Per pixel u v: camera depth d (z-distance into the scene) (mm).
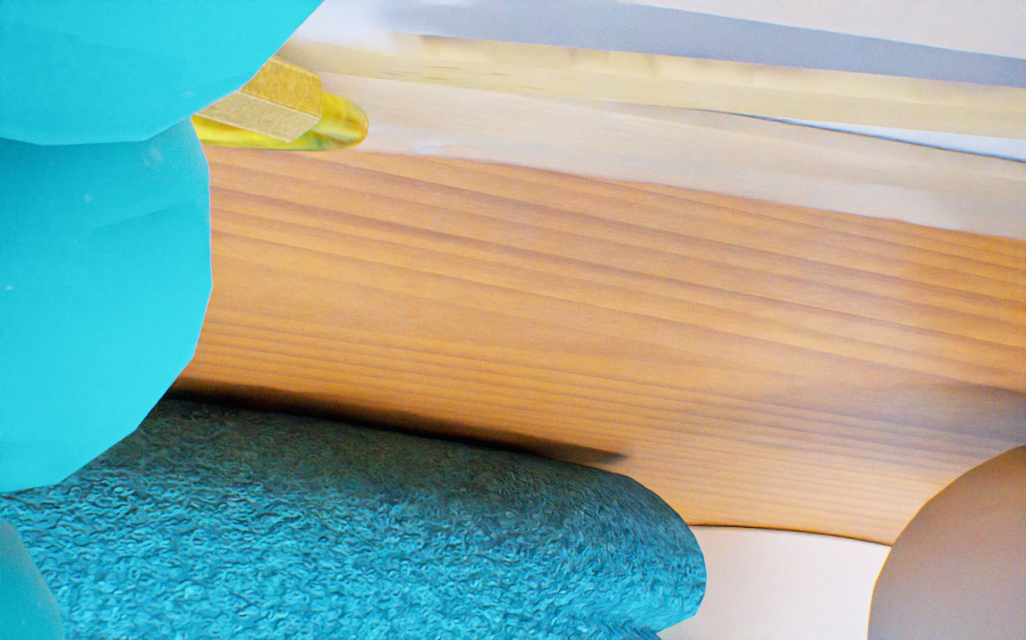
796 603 403
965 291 224
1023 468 270
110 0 59
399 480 309
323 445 310
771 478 351
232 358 293
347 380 301
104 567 290
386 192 207
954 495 275
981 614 259
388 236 223
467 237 220
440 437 341
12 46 59
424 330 265
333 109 140
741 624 402
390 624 301
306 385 308
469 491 315
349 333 271
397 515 304
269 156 198
